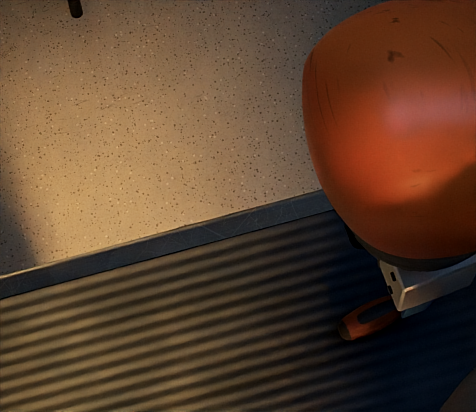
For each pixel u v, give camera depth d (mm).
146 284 1112
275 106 2080
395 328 1089
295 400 1069
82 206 2029
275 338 1090
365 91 576
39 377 1085
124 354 1090
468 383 567
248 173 2039
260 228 1133
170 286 1111
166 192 2032
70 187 2042
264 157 2048
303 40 2123
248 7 2150
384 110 572
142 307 1105
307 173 2035
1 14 2166
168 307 1104
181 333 1095
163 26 2143
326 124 593
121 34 2141
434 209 587
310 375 1077
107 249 1132
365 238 638
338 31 598
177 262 1119
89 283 1115
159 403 1073
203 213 2016
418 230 602
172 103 2089
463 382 578
